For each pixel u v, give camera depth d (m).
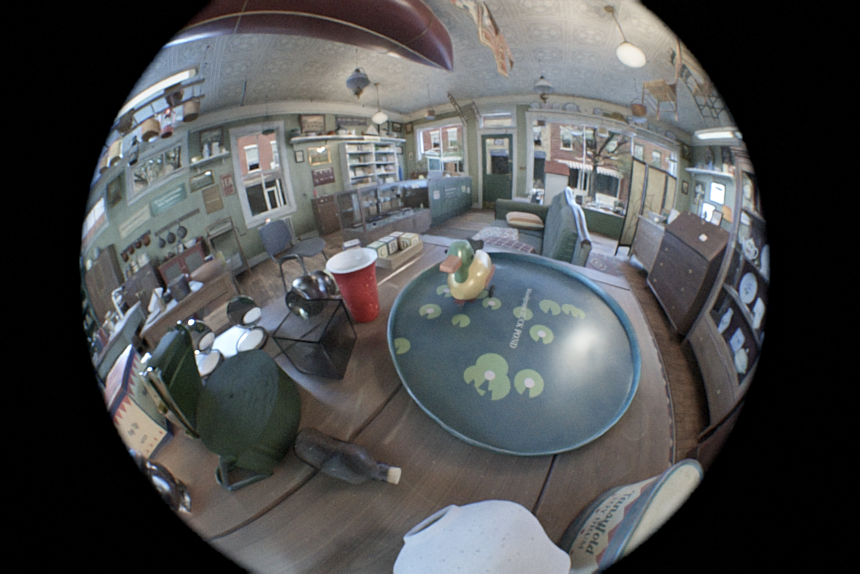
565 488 0.066
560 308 0.282
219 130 1.335
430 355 0.236
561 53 0.982
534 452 0.109
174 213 1.142
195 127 0.897
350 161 3.693
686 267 0.557
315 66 1.393
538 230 1.691
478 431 0.142
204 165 1.392
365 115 3.785
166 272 1.039
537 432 0.127
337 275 0.243
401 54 1.082
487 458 0.118
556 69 1.425
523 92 2.644
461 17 0.793
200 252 1.571
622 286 0.308
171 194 0.987
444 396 0.183
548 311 0.281
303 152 2.964
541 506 0.059
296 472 0.094
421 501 0.086
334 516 0.062
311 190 3.431
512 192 4.291
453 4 0.395
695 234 0.446
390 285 0.403
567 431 0.116
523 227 1.648
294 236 3.224
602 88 1.322
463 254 0.238
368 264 0.250
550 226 1.114
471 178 4.405
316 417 0.158
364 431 0.150
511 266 0.429
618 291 0.296
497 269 0.421
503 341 0.243
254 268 2.601
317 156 3.252
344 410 0.171
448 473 0.110
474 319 0.288
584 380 0.160
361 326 0.297
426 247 0.579
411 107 4.028
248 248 2.593
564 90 2.007
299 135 2.570
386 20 0.557
